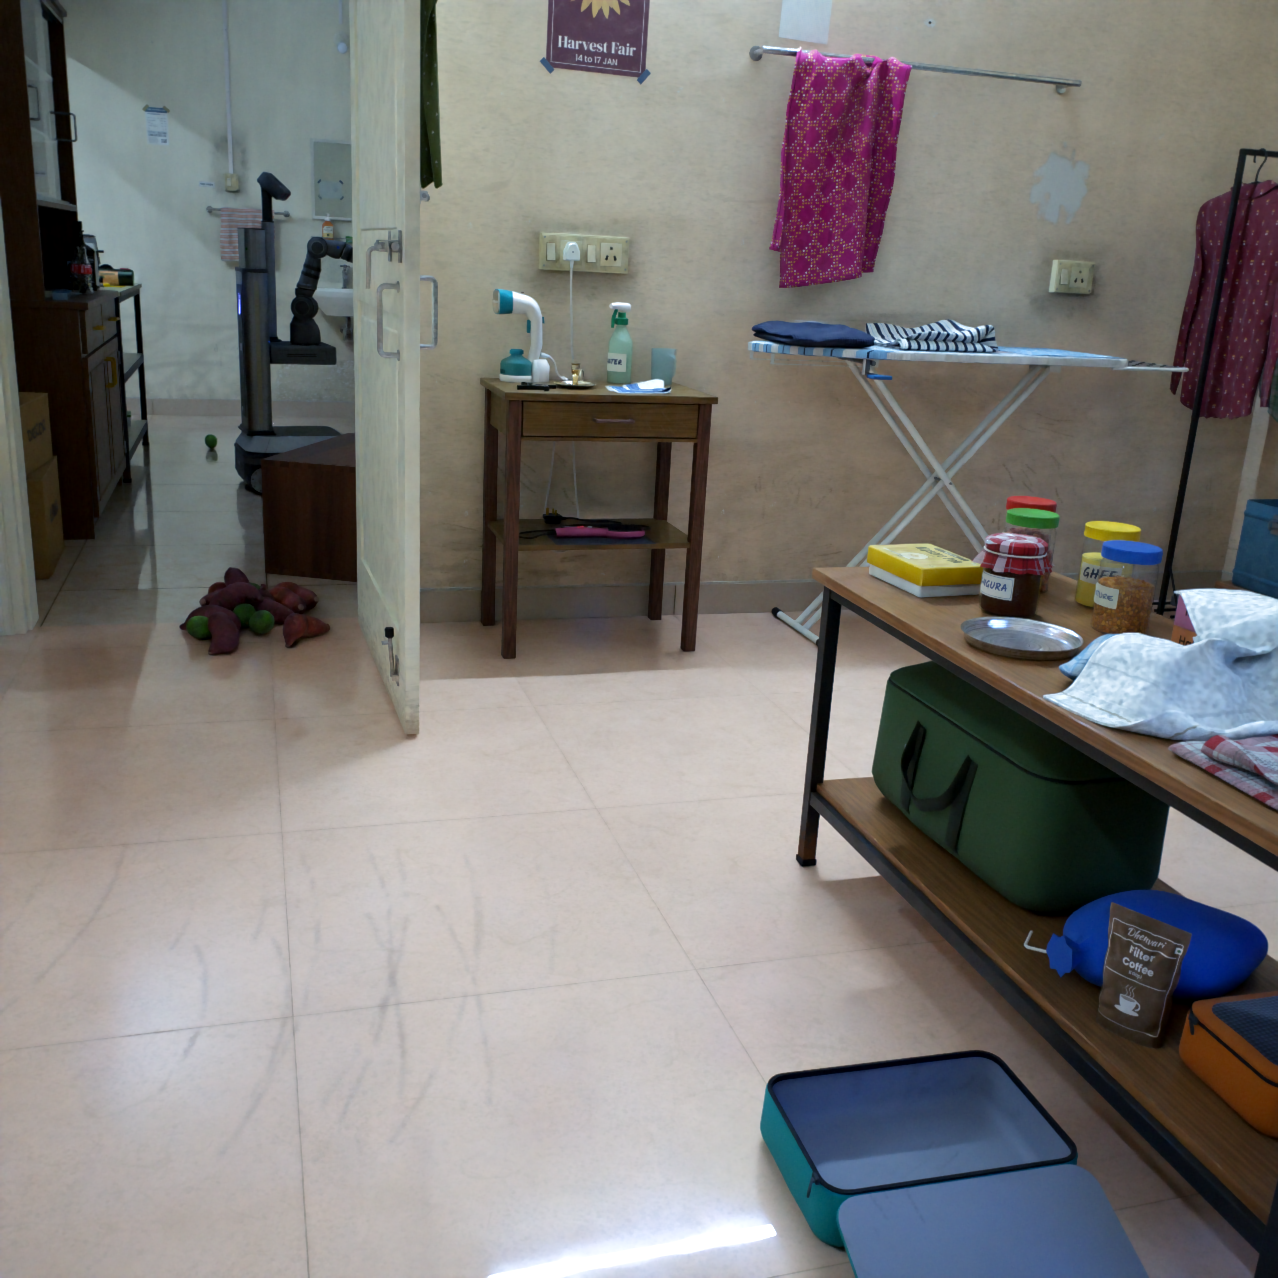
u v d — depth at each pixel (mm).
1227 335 3864
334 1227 1409
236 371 7777
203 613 3474
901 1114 1644
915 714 2061
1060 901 1805
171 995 1823
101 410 4665
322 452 4256
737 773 2733
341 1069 1680
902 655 3647
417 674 2794
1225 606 1685
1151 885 1860
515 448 3256
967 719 1936
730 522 3908
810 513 3978
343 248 5419
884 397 3932
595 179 3485
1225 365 3881
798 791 2656
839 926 2117
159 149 7300
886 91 3551
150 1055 1687
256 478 5419
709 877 2262
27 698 2944
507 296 3373
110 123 7191
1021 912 1852
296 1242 1385
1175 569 4452
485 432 3556
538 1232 1418
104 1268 1336
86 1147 1512
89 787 2491
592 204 3503
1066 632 1816
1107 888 1812
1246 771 1336
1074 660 1608
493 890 2174
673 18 3418
